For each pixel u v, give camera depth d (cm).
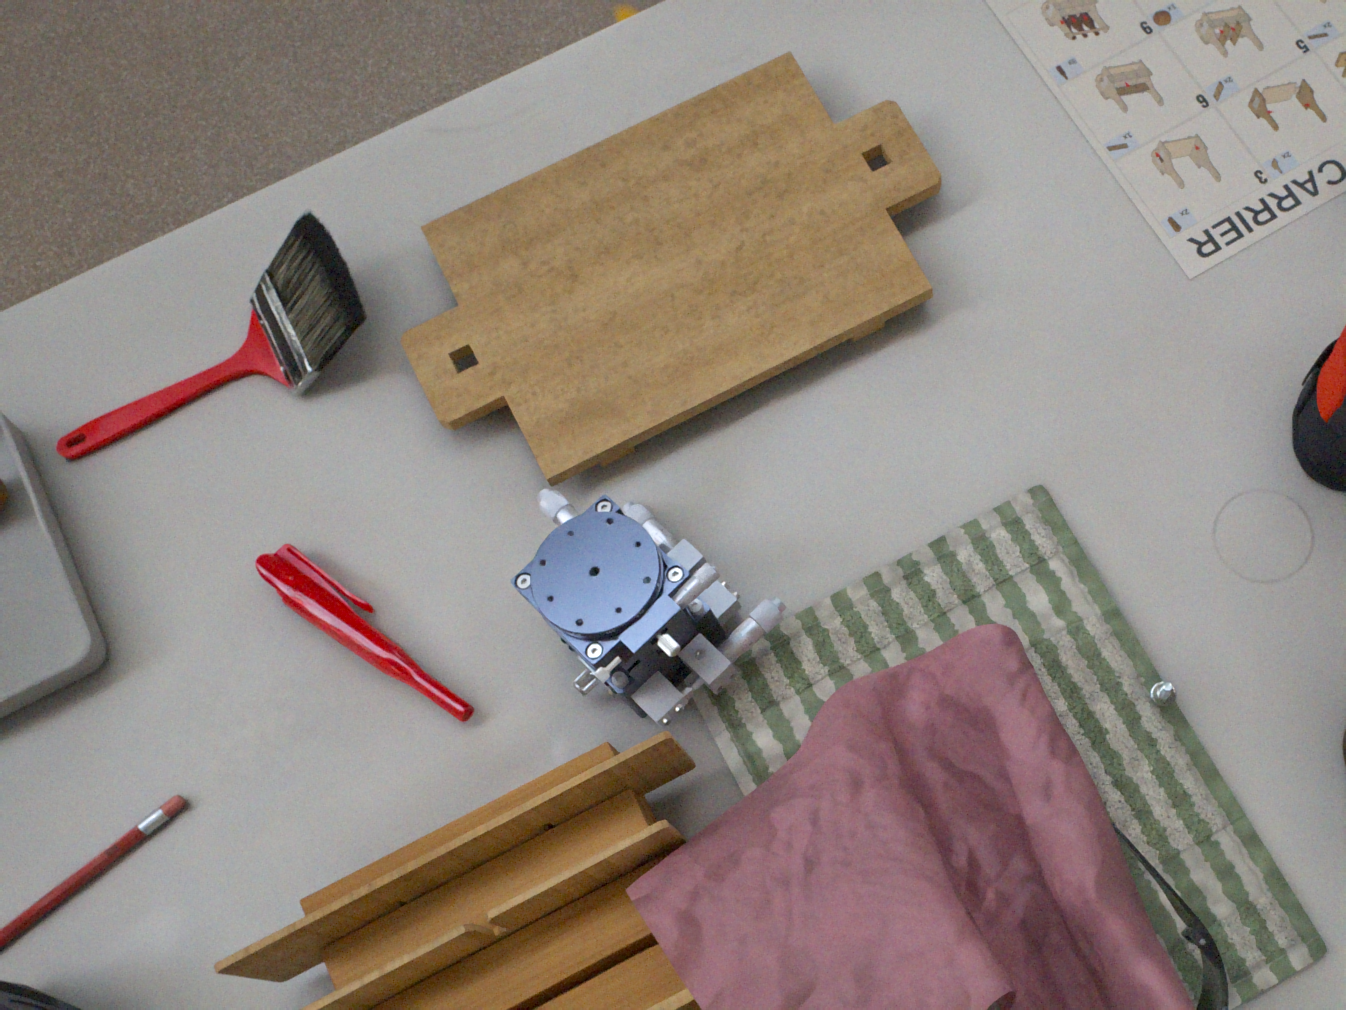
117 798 67.1
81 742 67.8
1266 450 69.2
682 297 70.1
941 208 73.1
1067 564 67.7
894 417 70.4
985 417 70.2
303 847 66.1
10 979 65.1
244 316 73.1
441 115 75.6
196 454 71.3
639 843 58.6
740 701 66.7
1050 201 73.0
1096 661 66.5
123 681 68.5
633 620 59.3
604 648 59.5
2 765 67.7
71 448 71.0
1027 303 71.6
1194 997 62.6
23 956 65.4
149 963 65.1
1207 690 66.4
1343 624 66.9
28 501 70.6
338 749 67.2
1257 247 71.9
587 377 69.2
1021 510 68.5
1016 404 70.3
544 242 71.1
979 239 72.6
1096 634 66.8
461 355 70.4
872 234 70.5
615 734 66.9
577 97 75.6
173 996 64.7
